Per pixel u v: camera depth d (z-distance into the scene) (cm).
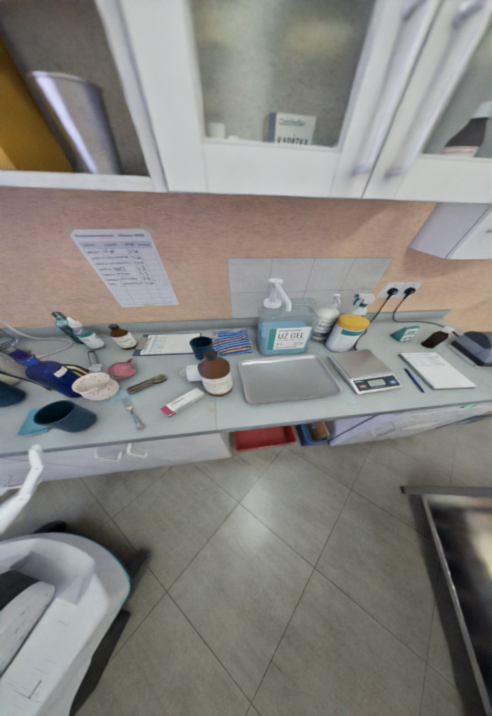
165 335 83.7
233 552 91.3
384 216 59.4
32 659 51.5
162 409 54.0
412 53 19.1
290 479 115.0
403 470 120.7
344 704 65.2
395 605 81.2
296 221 57.6
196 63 20.1
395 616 79.1
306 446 130.0
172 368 69.5
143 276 65.6
